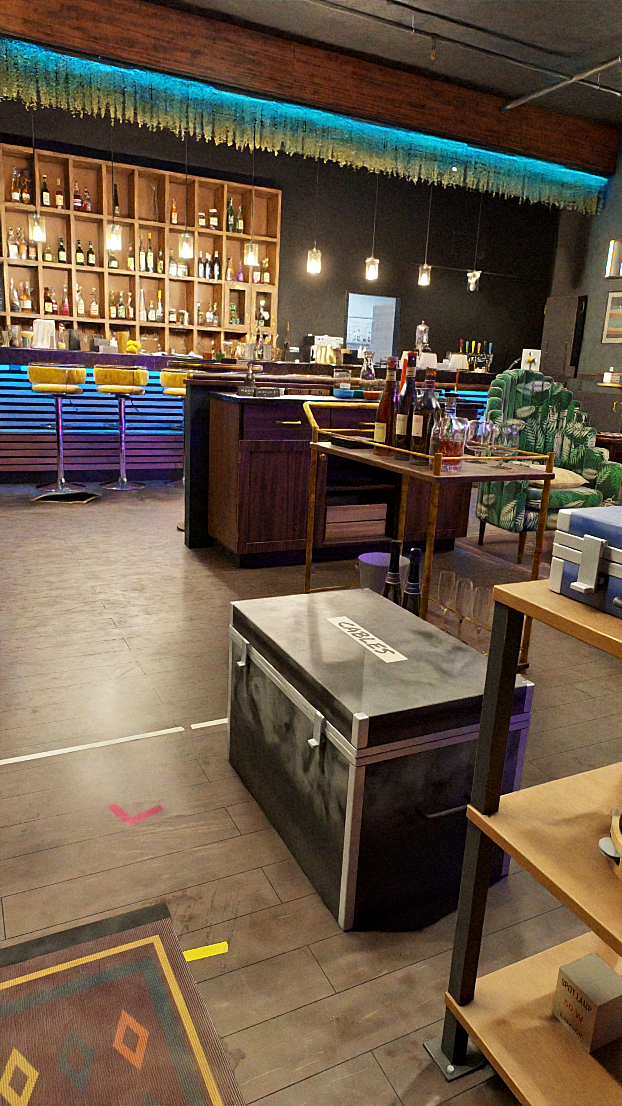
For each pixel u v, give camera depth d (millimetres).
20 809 1726
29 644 2691
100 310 8227
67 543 4127
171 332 8696
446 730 1397
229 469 3743
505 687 988
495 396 4267
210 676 2501
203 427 4014
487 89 6573
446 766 1421
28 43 5169
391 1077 1123
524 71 6141
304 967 1318
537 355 10792
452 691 1422
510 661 980
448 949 1376
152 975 1278
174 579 3566
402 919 1445
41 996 1225
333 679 1447
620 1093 993
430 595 3528
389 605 1916
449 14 5228
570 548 924
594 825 1022
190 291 8497
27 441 5788
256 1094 1086
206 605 3216
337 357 7128
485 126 6754
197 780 1882
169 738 2082
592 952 1233
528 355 10716
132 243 8073
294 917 1435
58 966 1286
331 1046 1168
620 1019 1065
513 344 11072
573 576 921
